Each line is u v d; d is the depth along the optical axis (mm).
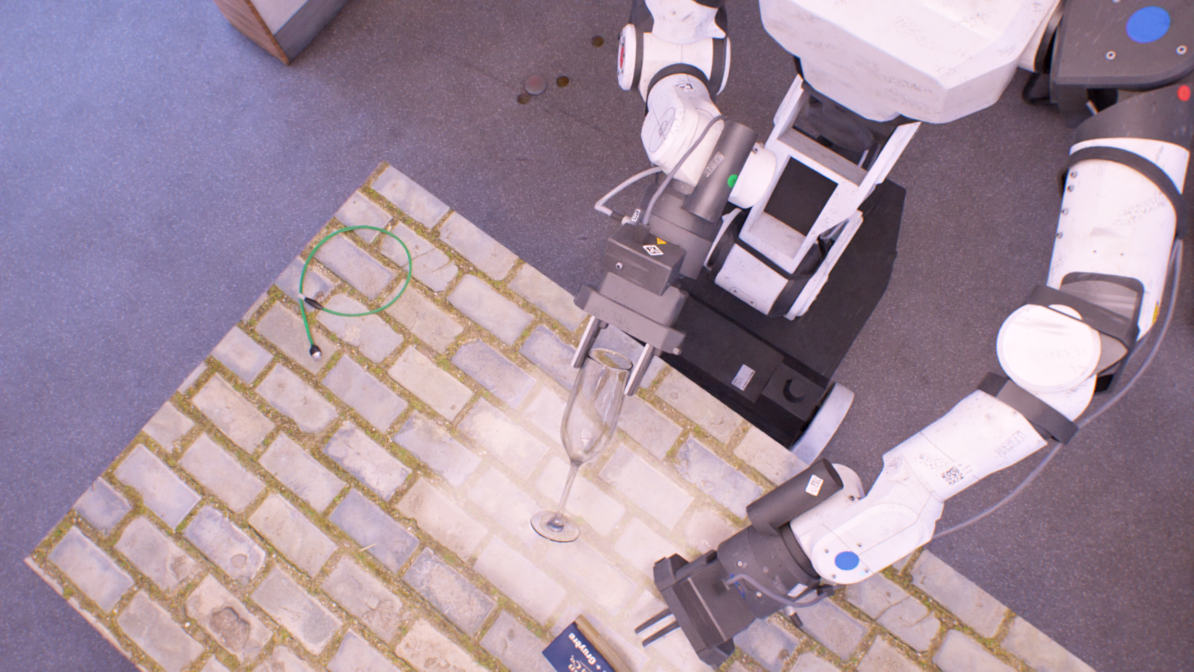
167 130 2196
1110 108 723
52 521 1926
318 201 2127
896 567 1104
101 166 2173
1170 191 705
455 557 1125
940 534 811
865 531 783
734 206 1905
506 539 1129
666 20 991
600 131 2157
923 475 783
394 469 1160
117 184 2157
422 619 1104
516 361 1196
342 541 1135
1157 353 1955
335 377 1198
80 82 2243
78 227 2127
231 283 2073
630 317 862
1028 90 2044
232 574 1128
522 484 1149
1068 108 789
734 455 1151
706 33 1023
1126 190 711
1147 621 1797
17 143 2198
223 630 1108
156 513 1153
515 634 1096
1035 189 2077
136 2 2308
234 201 2134
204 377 1204
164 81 2236
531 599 1107
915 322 1993
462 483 1151
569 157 2139
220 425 1184
